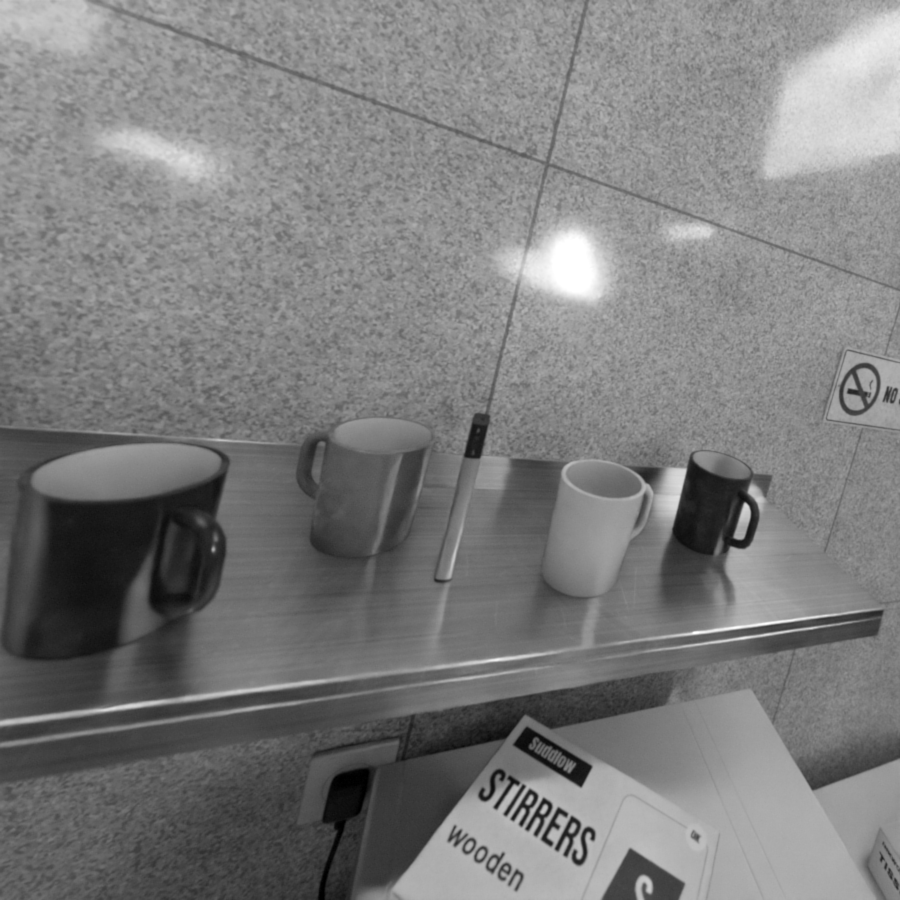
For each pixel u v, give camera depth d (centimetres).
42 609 23.9
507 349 50.9
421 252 45.7
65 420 37.1
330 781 50.2
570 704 63.0
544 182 49.4
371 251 43.9
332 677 27.4
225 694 25.0
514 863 32.5
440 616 33.6
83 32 33.9
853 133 66.0
